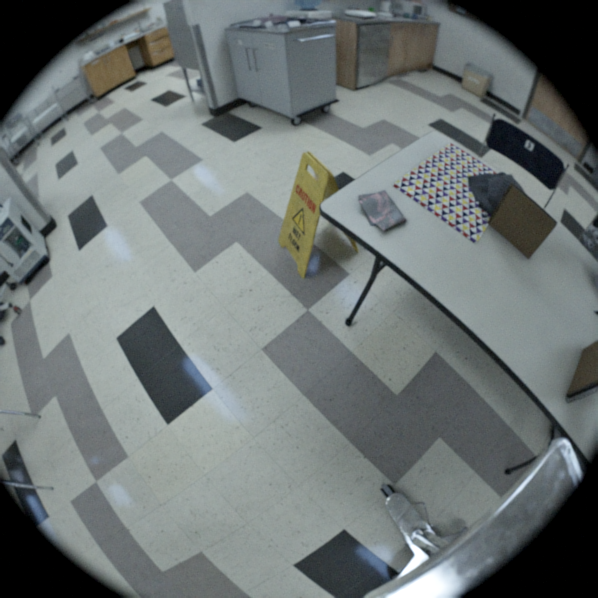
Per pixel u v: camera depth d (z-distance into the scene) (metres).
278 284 1.645
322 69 1.935
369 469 1.192
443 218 0.851
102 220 2.032
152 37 3.294
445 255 0.794
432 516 1.039
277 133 2.313
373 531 1.045
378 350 1.444
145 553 1.001
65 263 1.878
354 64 2.392
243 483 1.199
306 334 1.509
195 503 1.154
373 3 2.263
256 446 1.279
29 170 2.871
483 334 0.681
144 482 1.198
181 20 1.707
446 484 1.106
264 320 1.558
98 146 2.672
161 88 3.273
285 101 2.062
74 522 1.041
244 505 1.148
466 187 0.914
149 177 2.201
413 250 0.807
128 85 3.716
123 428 1.329
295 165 2.087
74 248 1.936
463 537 0.327
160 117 2.748
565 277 0.730
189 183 2.096
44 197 2.387
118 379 1.454
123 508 1.122
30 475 1.150
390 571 0.923
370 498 1.126
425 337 1.451
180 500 1.159
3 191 1.443
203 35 1.751
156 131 2.587
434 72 3.125
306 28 1.509
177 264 1.759
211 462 1.250
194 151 2.298
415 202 0.890
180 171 2.183
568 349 0.623
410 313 1.516
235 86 2.415
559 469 0.342
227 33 1.789
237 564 0.997
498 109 2.647
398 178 0.944
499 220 0.786
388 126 2.311
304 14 1.831
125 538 1.035
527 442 1.117
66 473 1.189
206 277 1.700
